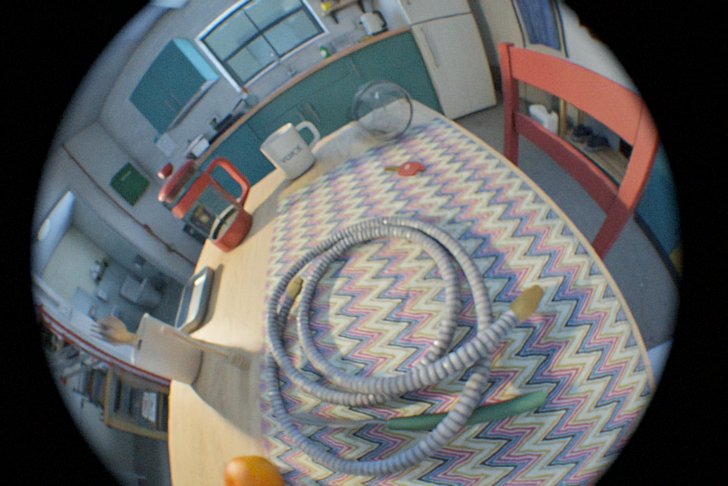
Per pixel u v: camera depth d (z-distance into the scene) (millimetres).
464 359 110
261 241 358
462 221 194
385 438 126
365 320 189
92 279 1950
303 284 250
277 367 201
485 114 1450
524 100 1328
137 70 876
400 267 201
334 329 198
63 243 1374
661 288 281
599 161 637
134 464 1101
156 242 1791
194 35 924
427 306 169
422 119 339
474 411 101
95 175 1052
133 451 1265
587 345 87
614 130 116
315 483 119
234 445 168
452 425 93
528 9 448
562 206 784
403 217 216
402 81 1308
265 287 282
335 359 181
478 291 143
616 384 57
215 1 723
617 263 504
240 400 201
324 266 237
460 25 889
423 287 180
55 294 363
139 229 1599
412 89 1362
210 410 211
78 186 838
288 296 229
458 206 205
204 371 257
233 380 222
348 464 111
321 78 1229
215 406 212
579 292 108
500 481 71
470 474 84
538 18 444
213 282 379
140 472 999
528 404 86
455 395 123
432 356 135
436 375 114
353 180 319
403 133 334
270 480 109
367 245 235
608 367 68
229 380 225
